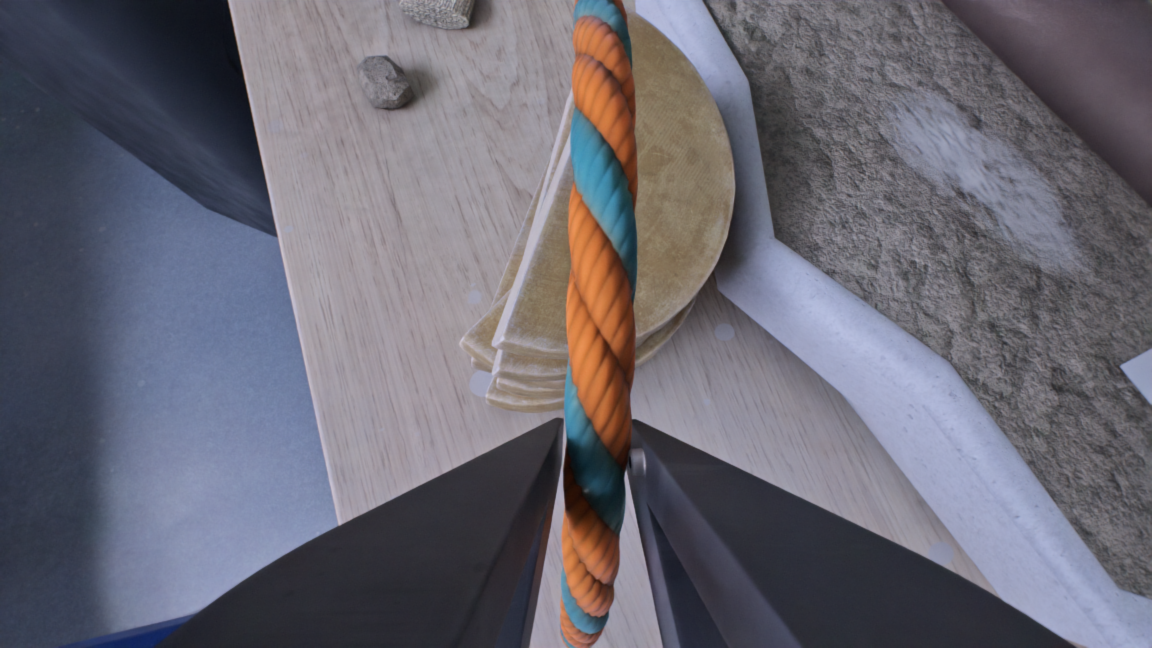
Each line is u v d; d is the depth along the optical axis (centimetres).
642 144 20.1
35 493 106.3
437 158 39.7
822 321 22.5
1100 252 23.5
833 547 5.2
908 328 22.1
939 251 23.3
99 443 109.8
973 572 31.0
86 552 102.9
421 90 41.8
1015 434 20.8
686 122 20.7
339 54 42.8
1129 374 21.5
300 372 115.7
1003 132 25.8
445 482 6.6
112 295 120.7
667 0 28.4
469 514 5.8
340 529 5.3
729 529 5.6
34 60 79.6
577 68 9.8
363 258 36.8
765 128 25.4
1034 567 20.2
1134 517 19.8
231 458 109.4
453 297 36.0
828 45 27.3
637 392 34.1
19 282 121.2
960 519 23.0
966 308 22.4
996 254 23.3
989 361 21.7
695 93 21.0
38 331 117.4
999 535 21.1
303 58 42.6
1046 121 26.0
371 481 31.9
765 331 35.7
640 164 19.9
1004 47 26.8
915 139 25.2
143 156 106.0
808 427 33.6
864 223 23.8
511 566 5.7
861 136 25.4
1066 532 19.4
